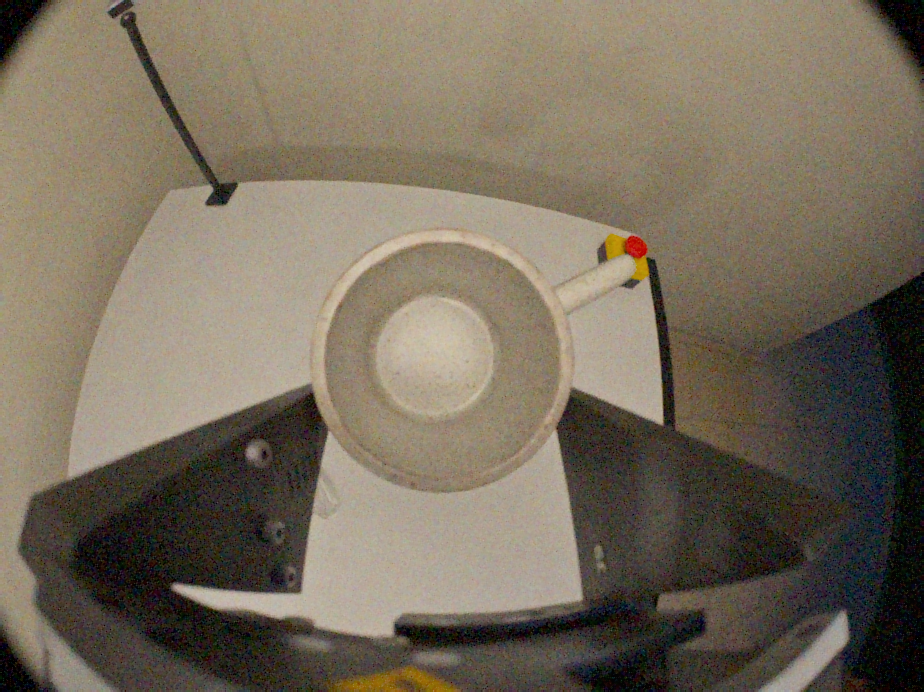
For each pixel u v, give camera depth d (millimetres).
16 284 160
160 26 218
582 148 606
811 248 580
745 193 546
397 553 326
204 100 471
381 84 509
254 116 558
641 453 56
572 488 89
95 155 273
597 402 87
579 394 98
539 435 97
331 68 461
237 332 394
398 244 91
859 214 357
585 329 451
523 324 125
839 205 389
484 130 611
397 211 490
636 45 335
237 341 389
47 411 258
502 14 342
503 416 130
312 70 460
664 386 438
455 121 596
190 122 520
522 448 96
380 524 336
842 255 520
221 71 406
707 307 1095
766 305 947
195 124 537
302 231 461
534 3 311
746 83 296
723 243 742
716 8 191
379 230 473
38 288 221
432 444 127
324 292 428
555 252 494
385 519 339
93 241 352
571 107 511
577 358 434
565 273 481
